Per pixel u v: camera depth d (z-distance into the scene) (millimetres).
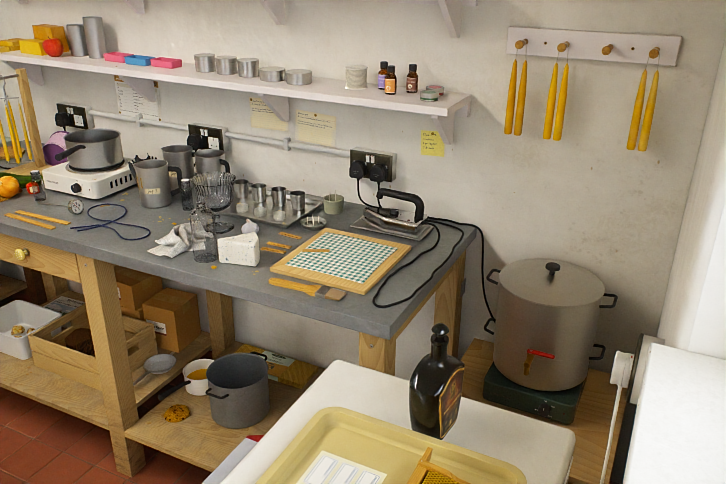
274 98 2076
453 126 1926
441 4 1688
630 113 1726
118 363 2122
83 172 2229
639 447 692
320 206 2173
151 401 2666
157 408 2318
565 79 1711
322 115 2138
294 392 2403
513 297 1720
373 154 2062
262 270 1753
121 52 2421
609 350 1999
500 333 1806
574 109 1784
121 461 2282
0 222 2029
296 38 2080
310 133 2183
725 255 795
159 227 2005
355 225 2009
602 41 1673
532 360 1699
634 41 1641
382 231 1970
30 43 2393
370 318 1537
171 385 2766
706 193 824
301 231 1987
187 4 2215
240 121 2298
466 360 2042
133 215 2089
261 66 2175
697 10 1579
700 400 764
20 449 2419
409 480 1051
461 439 1242
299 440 1193
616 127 1754
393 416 1300
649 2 1616
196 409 2314
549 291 1696
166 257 1819
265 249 1864
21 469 2330
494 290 2098
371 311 1565
